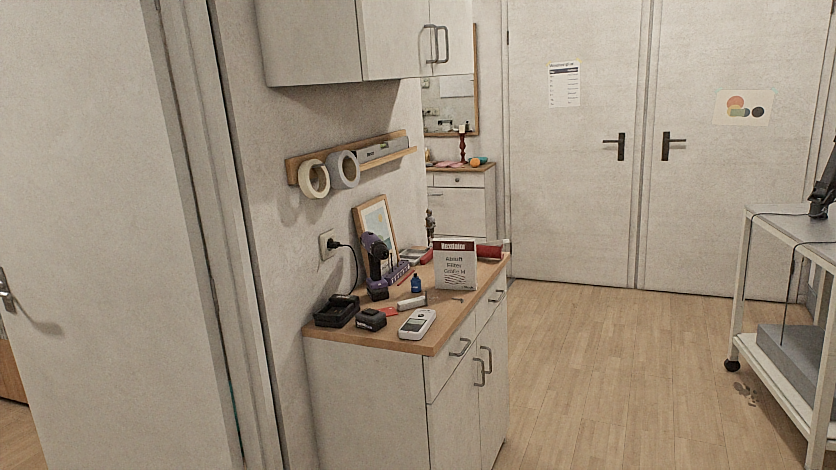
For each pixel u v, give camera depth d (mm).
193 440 1535
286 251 1484
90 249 1469
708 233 3562
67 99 1334
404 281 1870
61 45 1288
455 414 1653
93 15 1222
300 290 1554
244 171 1317
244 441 1519
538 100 3741
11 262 1629
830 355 1865
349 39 1246
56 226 1496
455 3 1741
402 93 2090
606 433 2376
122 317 1500
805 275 3443
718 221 3518
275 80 1357
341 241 1742
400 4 1385
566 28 3542
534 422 2476
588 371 2861
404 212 2168
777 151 3284
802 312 3376
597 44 3497
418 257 2075
